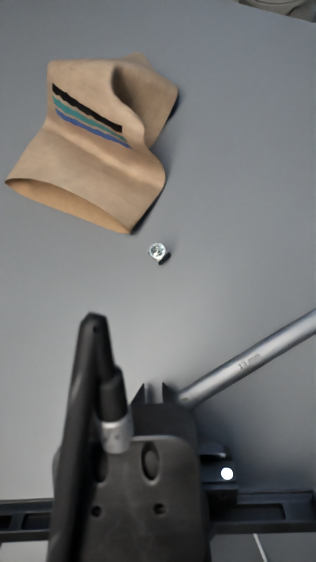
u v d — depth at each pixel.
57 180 0.294
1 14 0.398
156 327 0.285
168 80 0.312
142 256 0.301
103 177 0.304
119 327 0.291
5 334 0.308
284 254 0.280
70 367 0.290
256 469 0.249
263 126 0.309
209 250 0.292
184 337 0.279
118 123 0.269
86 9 0.377
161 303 0.289
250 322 0.273
